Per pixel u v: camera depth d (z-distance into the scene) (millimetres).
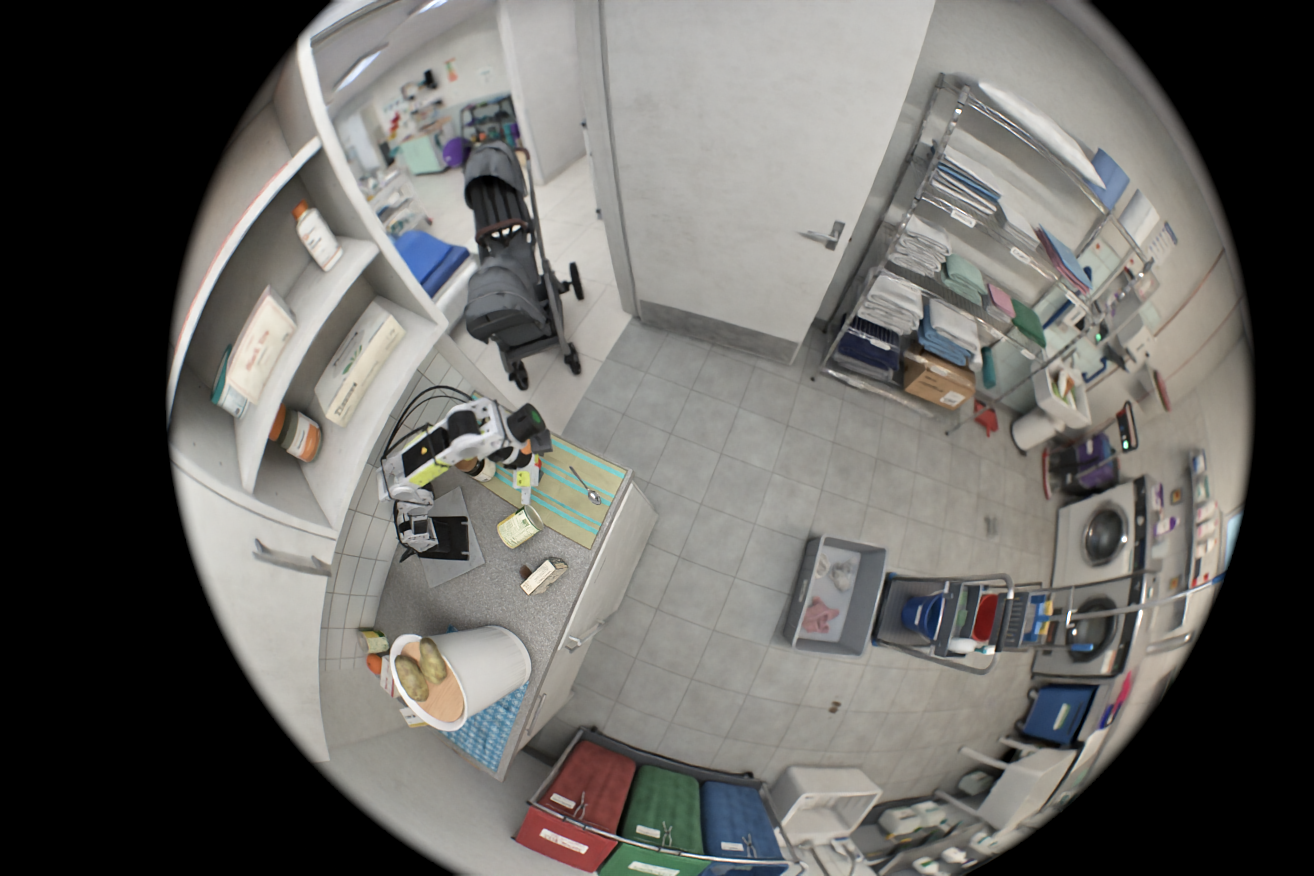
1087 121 369
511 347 1749
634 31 651
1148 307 673
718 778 885
